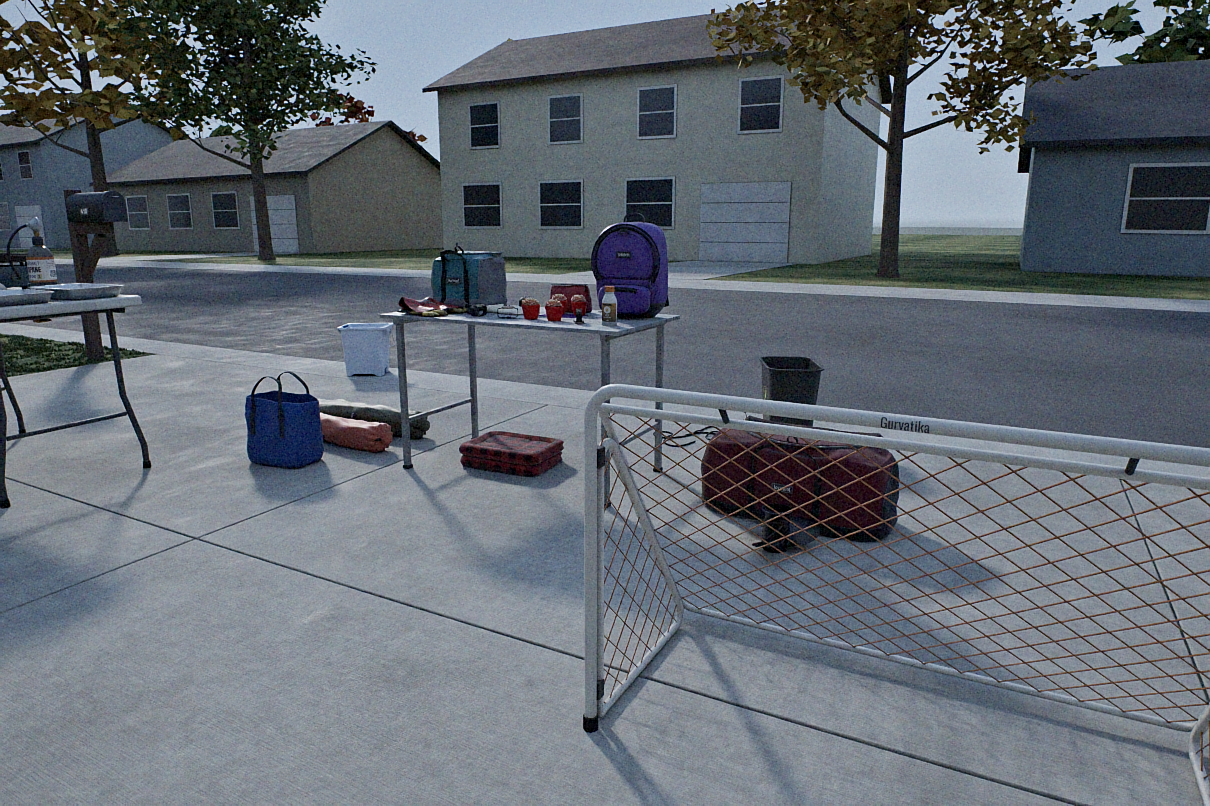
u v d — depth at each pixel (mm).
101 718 1571
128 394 4640
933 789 1379
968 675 1660
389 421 3668
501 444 3282
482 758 1465
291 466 3203
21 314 2680
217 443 3592
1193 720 1447
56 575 2220
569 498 2876
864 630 1932
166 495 2894
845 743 1506
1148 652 1818
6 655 1798
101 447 3521
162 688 1678
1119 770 1419
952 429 1105
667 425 3928
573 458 3371
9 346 6403
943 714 1594
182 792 1366
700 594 2126
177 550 2401
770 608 2047
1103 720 1567
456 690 1682
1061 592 2126
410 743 1507
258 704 1626
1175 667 1753
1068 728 1543
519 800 1357
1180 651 1820
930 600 2086
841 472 2463
